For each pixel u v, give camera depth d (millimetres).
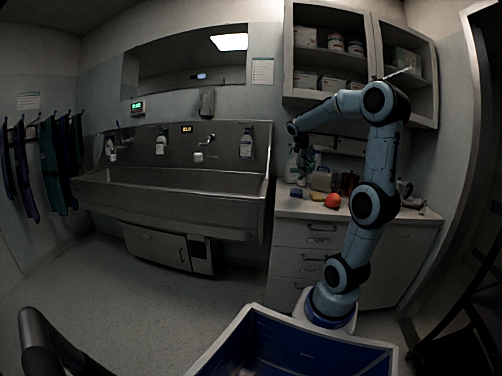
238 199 834
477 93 335
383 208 330
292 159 1123
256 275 1541
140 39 1065
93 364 84
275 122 1206
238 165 1268
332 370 456
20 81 493
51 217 1207
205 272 1337
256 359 661
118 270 1346
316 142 1141
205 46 1060
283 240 858
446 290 954
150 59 1126
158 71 1160
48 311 606
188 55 1096
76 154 1219
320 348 449
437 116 692
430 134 825
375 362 344
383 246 794
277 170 1300
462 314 611
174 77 1168
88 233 1781
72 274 1088
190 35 1033
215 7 930
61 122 964
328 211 781
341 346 402
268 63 1065
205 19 978
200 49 1072
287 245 864
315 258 869
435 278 692
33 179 948
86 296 942
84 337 609
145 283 1285
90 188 979
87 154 1542
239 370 596
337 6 598
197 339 894
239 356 577
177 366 678
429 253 777
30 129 811
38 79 711
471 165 477
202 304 1188
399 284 868
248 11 926
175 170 1334
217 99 1203
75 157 1235
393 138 307
